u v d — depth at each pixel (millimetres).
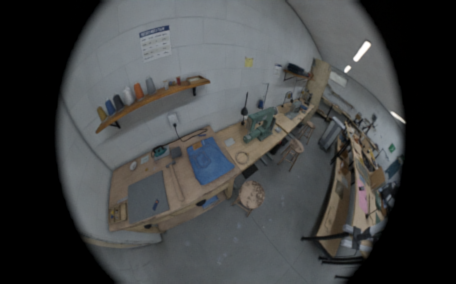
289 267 457
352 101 1826
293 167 1637
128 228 268
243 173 1466
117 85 299
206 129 960
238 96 1040
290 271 404
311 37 1096
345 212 545
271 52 900
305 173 1517
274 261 584
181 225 919
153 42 329
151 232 556
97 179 232
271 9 512
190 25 394
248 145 1024
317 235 533
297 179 1448
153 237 584
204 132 933
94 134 246
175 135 836
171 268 430
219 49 620
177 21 330
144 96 429
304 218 938
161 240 674
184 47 475
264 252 706
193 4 295
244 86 1003
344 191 803
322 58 2116
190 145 809
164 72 495
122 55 231
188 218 891
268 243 790
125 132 481
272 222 999
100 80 177
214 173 603
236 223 1023
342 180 965
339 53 871
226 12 430
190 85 522
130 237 290
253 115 833
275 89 1389
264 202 1225
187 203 481
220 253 720
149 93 430
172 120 696
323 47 1204
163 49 399
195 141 845
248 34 639
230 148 987
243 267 578
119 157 502
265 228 950
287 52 1033
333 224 529
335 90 2495
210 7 359
